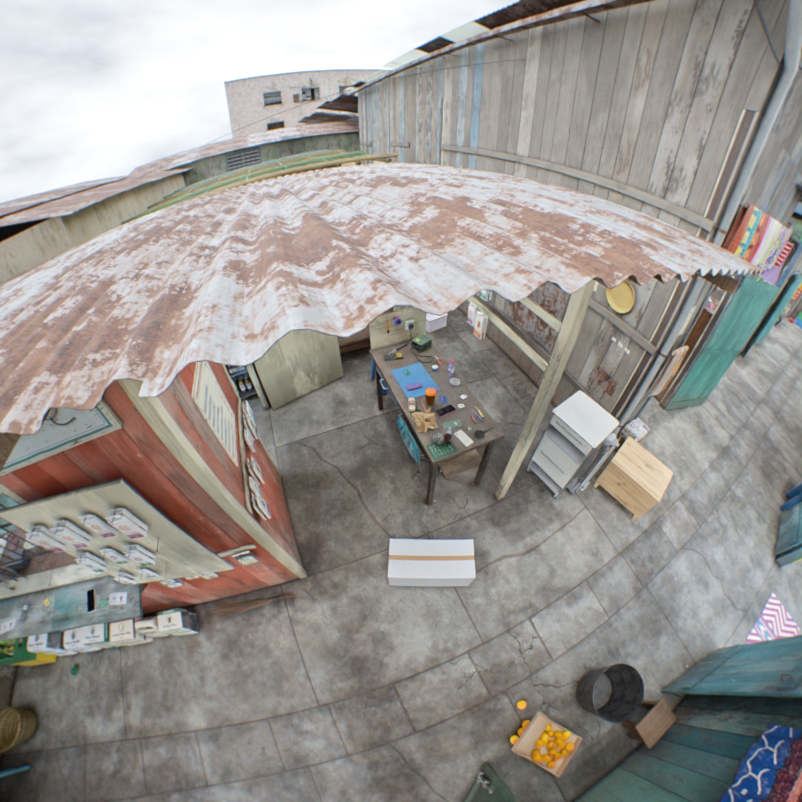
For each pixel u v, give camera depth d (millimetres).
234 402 1978
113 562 1069
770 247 1689
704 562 2150
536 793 1131
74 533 775
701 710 1136
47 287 593
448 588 2278
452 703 1656
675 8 762
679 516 2532
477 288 251
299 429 3358
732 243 1372
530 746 1320
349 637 2001
